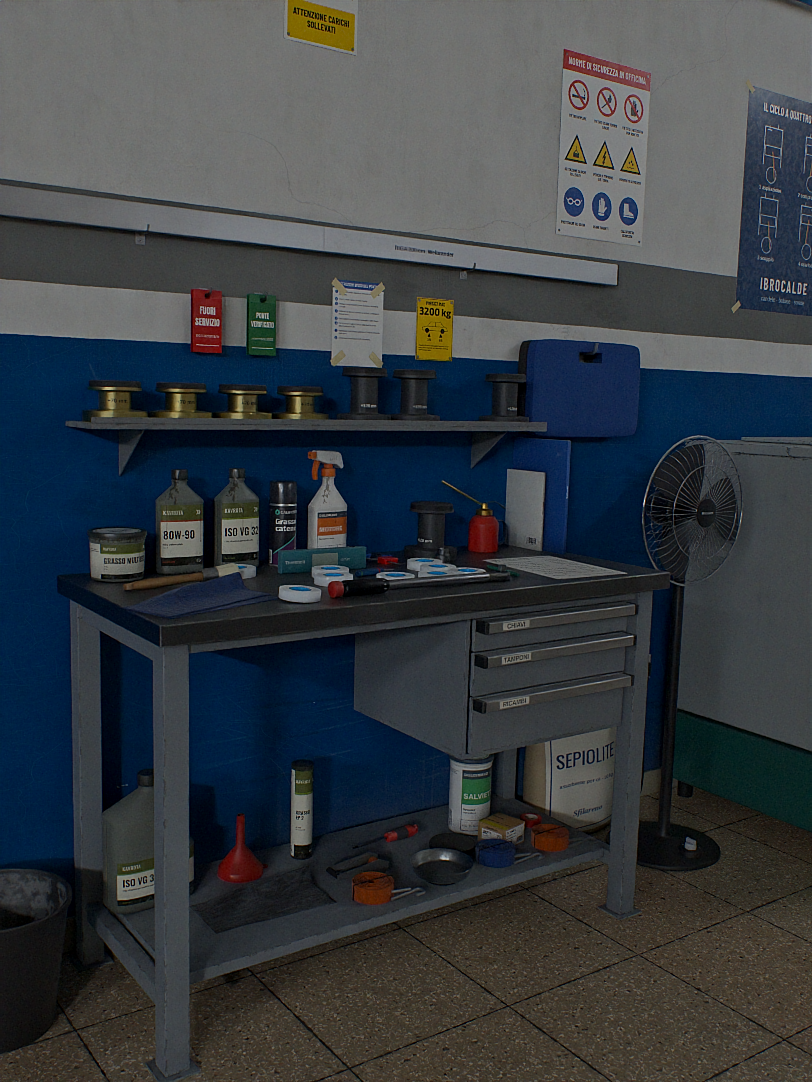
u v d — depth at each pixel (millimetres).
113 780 2473
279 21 2471
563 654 2435
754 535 3204
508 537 2985
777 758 3180
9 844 2353
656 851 3028
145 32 2299
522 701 2380
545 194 2988
